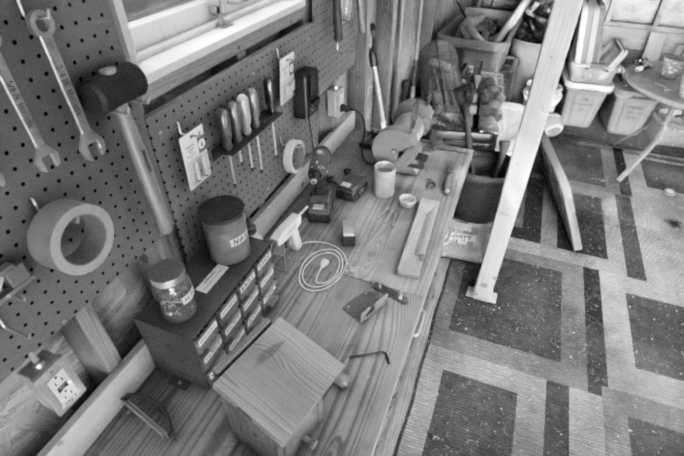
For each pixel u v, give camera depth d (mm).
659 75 3128
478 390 1957
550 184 3188
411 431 1810
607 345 2144
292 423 709
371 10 2155
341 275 1261
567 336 2187
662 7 3836
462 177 1677
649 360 2074
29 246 618
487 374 2020
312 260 1314
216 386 724
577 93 3831
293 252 1342
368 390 983
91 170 727
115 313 1012
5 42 554
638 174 3389
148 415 933
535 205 3058
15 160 604
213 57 988
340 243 1375
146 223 880
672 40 3953
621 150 3682
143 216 867
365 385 993
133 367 951
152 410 942
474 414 1869
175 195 943
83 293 771
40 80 610
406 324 1129
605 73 3731
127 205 821
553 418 1853
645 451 1740
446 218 1477
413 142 1508
